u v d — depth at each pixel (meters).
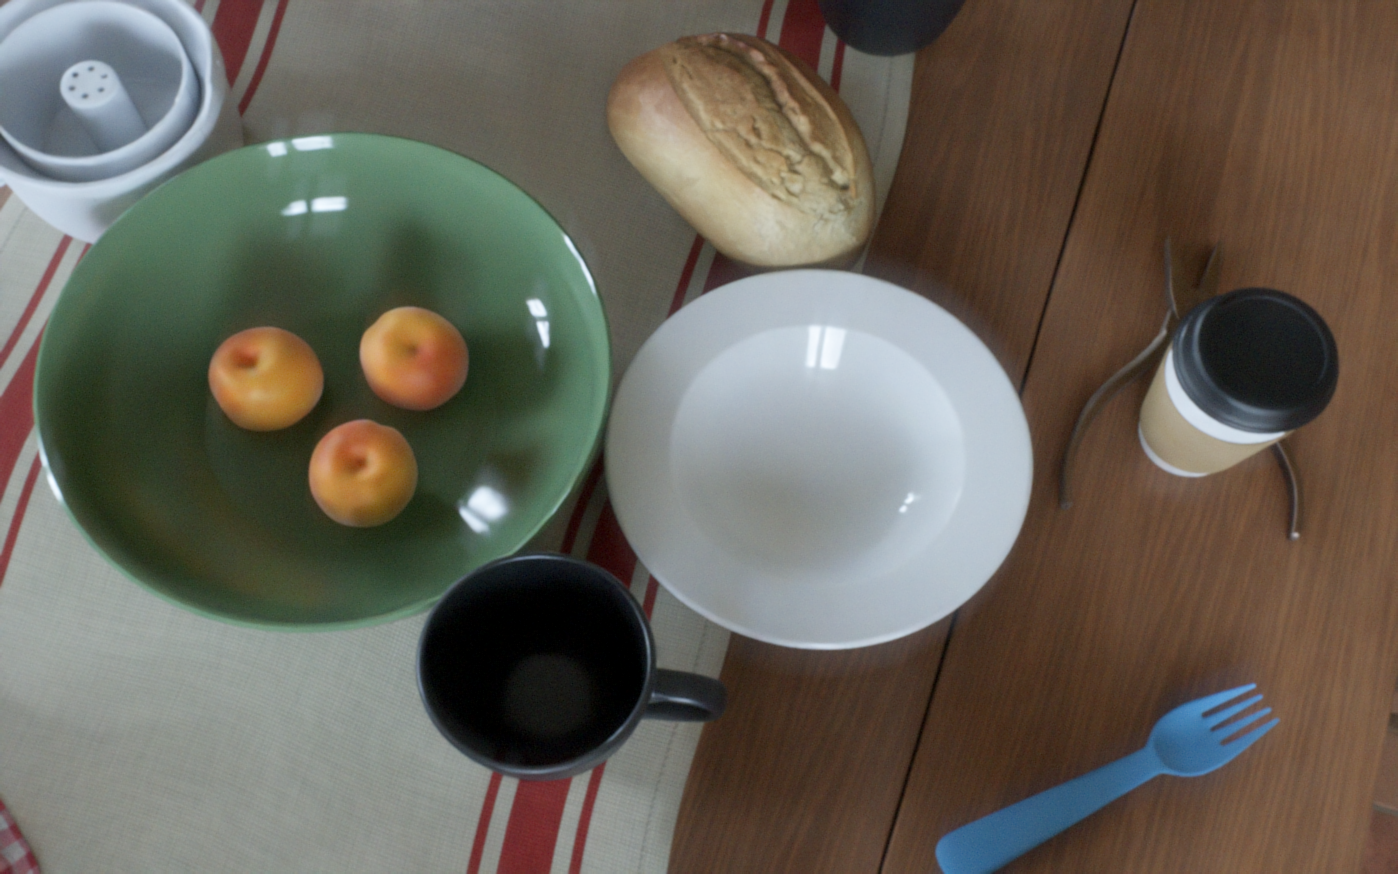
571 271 0.705
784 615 0.674
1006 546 0.684
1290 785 0.690
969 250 0.783
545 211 0.704
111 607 0.717
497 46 0.824
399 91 0.814
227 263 0.746
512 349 0.740
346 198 0.748
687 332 0.721
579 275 0.698
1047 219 0.789
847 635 0.670
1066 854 0.679
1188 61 0.822
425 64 0.820
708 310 0.725
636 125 0.739
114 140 0.752
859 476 0.727
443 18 0.830
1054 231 0.787
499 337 0.744
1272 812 0.685
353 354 0.749
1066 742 0.696
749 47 0.736
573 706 0.693
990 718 0.700
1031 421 0.750
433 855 0.678
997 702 0.702
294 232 0.752
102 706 0.701
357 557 0.708
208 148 0.735
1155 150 0.803
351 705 0.701
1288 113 0.811
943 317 0.723
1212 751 0.688
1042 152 0.803
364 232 0.754
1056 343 0.765
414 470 0.698
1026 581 0.722
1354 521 0.733
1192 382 0.650
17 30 0.733
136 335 0.728
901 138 0.803
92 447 0.699
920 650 0.711
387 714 0.700
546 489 0.701
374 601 0.685
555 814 0.684
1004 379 0.712
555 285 0.725
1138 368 0.750
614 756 0.692
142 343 0.730
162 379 0.731
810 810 0.686
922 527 0.699
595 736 0.684
